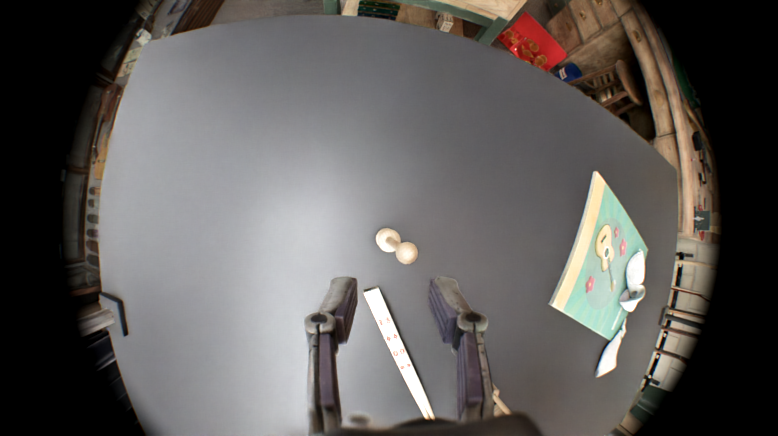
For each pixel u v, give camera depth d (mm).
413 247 129
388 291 236
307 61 224
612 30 691
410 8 709
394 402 237
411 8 709
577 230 275
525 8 1316
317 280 227
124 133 182
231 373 208
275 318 219
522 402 267
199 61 201
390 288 237
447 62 247
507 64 260
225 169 212
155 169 195
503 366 258
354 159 232
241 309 214
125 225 185
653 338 352
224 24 204
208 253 209
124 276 183
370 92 234
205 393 200
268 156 220
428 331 242
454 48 249
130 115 183
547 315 267
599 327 281
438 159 244
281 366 219
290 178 223
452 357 247
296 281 223
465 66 250
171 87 195
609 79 1073
